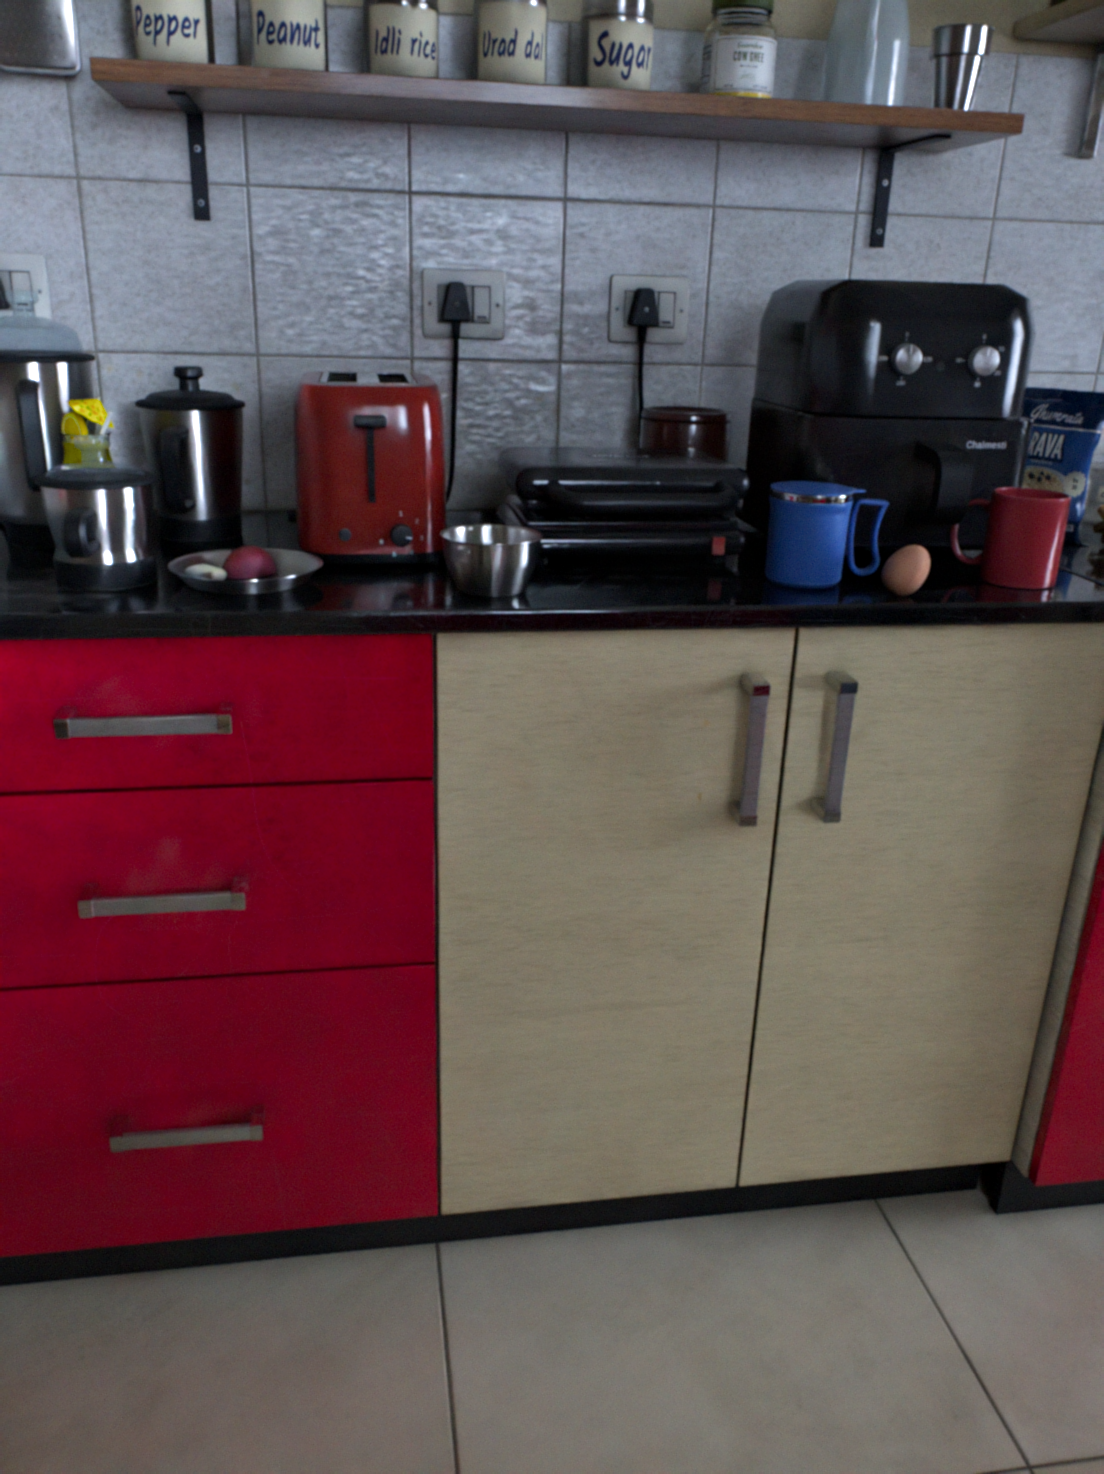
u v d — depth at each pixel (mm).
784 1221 1546
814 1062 1408
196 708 1127
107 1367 1308
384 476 1228
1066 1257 1501
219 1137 1264
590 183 1498
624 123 1383
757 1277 1456
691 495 1228
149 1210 1330
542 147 1474
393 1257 1469
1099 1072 1423
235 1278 1430
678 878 1283
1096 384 1706
